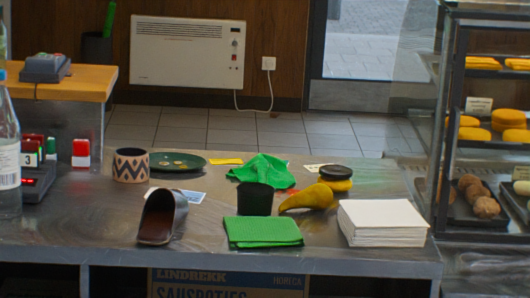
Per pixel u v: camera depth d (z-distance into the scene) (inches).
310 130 248.55
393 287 102.84
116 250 82.88
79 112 101.73
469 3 90.70
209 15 255.58
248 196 90.31
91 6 254.33
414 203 96.89
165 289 97.46
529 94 263.30
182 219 88.83
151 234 84.00
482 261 88.75
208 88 261.20
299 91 261.90
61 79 100.53
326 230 89.09
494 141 96.72
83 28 255.95
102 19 255.36
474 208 101.11
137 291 111.42
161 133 239.31
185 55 254.50
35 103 101.36
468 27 89.07
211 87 257.16
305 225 89.95
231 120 253.18
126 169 97.43
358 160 108.71
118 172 97.83
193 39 253.33
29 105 101.41
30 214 88.87
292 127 250.20
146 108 259.47
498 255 90.68
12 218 87.77
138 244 83.87
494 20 88.61
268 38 257.61
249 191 93.45
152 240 83.11
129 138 234.15
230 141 236.23
